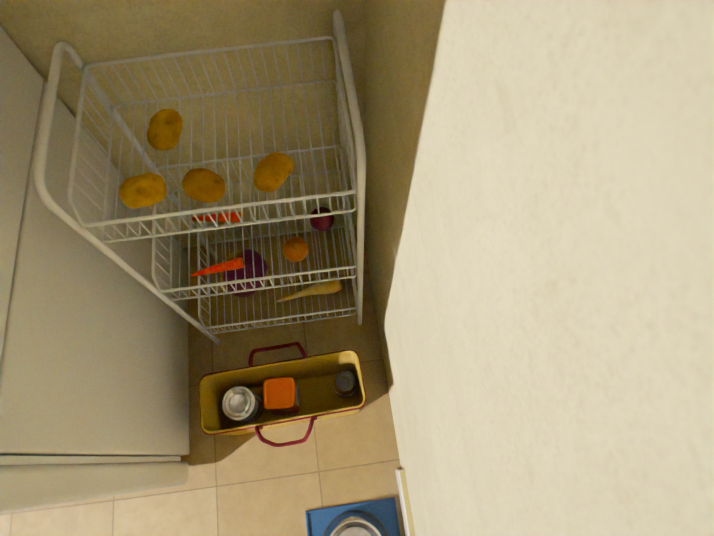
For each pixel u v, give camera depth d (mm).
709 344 126
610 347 175
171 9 665
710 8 110
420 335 604
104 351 779
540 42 197
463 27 289
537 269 230
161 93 809
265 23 711
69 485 630
